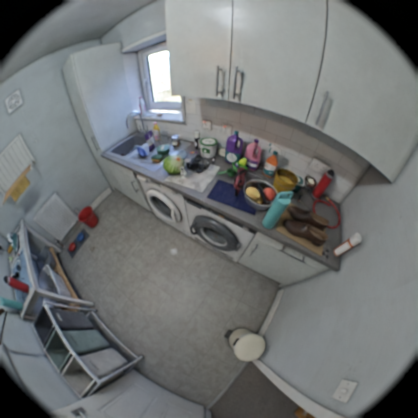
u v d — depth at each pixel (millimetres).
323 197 926
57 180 1218
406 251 162
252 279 1439
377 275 288
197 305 1287
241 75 463
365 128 295
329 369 202
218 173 1018
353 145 389
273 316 1089
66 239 1601
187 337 1085
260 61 367
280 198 592
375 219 422
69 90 715
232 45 348
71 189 1475
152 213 1938
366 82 150
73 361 323
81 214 1665
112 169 1511
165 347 1004
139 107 1280
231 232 1086
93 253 1552
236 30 272
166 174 1032
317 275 819
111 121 1210
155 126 1229
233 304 1290
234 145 959
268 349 749
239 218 811
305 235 702
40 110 572
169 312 1233
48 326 477
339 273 584
